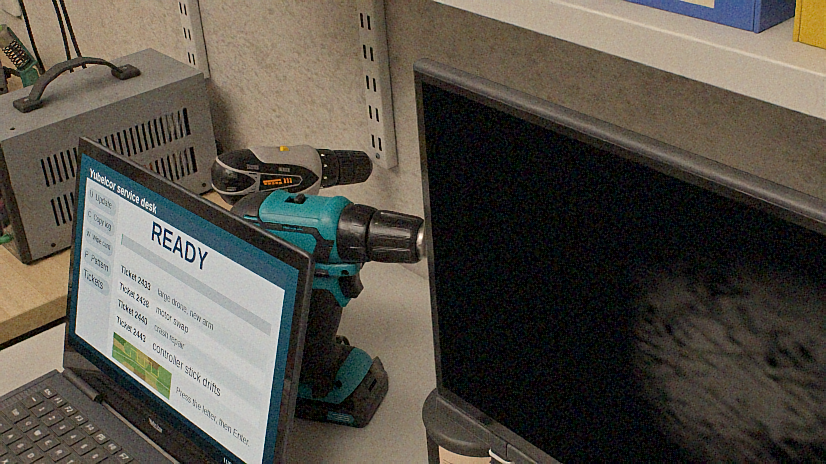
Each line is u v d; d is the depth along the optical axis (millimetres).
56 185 1255
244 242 839
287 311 811
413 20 1050
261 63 1301
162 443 951
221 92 1406
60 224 1275
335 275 922
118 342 986
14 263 1280
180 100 1322
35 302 1203
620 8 507
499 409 647
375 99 1118
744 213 453
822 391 456
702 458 527
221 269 864
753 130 794
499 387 638
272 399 834
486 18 970
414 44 1062
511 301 599
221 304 868
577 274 548
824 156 756
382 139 1135
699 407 515
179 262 904
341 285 937
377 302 1158
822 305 439
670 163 476
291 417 826
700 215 472
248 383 854
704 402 511
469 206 596
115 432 974
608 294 536
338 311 957
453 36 1013
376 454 953
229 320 863
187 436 922
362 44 1100
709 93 812
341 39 1155
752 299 467
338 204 905
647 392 541
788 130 771
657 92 851
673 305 505
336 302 941
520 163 551
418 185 1145
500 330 617
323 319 954
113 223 972
